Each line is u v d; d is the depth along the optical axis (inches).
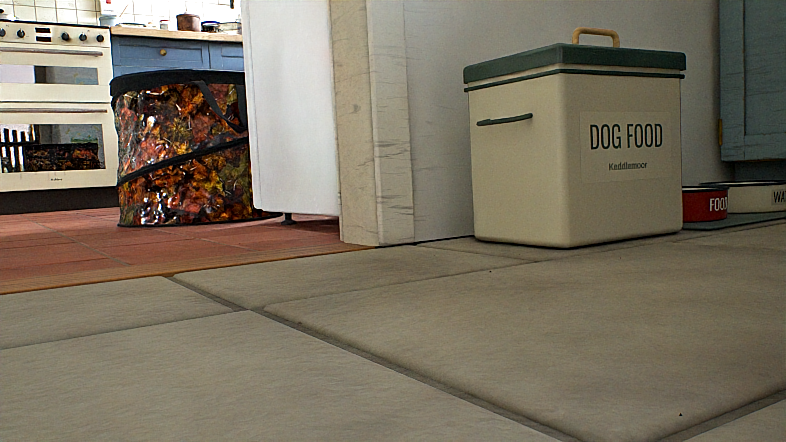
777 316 19.96
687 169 59.93
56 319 25.02
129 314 25.24
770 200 50.54
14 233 73.58
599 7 53.17
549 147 36.73
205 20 166.68
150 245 52.14
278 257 39.78
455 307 23.39
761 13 57.25
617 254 34.24
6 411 14.94
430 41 44.66
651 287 25.23
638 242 38.89
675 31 58.32
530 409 13.66
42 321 24.78
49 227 80.92
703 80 60.70
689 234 41.45
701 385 14.34
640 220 39.60
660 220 40.58
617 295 24.07
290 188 60.37
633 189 39.16
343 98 44.97
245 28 66.40
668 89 40.54
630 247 38.03
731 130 59.98
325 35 52.28
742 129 59.14
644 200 39.73
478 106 41.47
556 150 36.34
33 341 22.19
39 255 48.58
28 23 125.59
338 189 46.99
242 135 72.53
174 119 70.53
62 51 126.24
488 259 34.92
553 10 50.53
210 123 70.90
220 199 71.75
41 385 16.75
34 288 32.78
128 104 71.00
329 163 53.50
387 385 15.37
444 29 45.23
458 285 27.64
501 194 40.35
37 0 147.18
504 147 39.78
